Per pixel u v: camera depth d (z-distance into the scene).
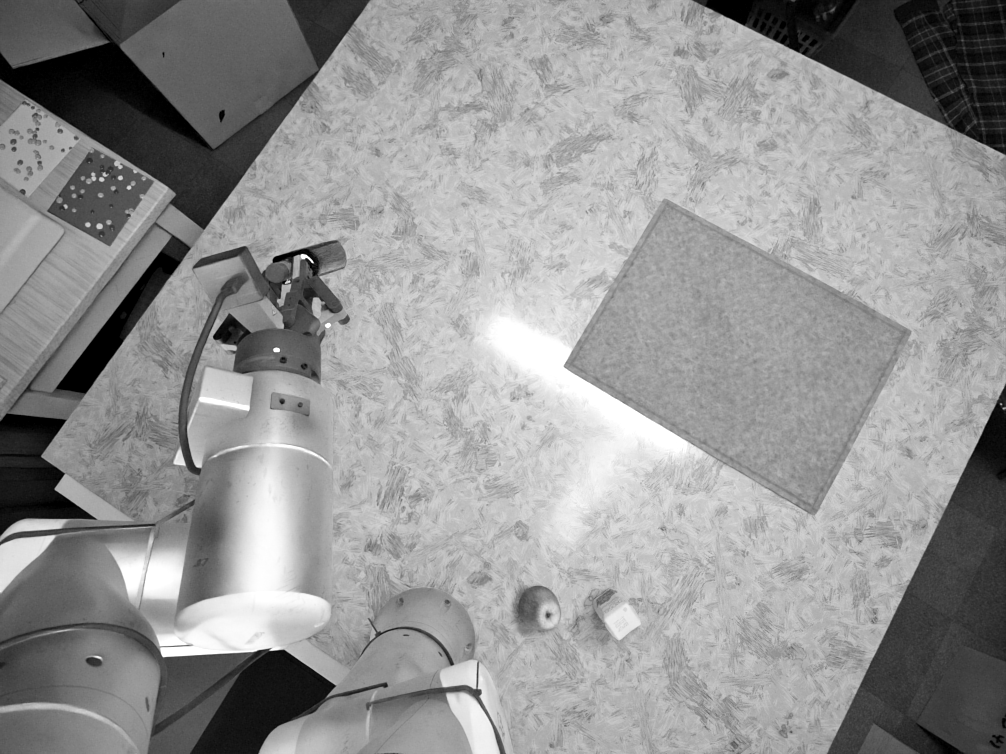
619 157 0.945
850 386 0.868
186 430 0.383
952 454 0.851
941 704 1.506
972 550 1.605
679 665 0.814
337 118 0.971
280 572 0.348
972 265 0.898
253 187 0.954
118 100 1.916
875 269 0.902
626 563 0.839
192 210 1.842
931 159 0.929
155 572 0.397
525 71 0.976
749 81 0.961
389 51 0.990
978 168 0.925
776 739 0.794
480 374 0.891
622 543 0.843
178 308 0.923
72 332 1.076
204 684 1.603
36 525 0.391
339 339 0.907
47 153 1.057
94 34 1.385
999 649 1.561
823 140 0.940
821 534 0.838
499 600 0.835
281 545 0.359
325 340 0.907
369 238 0.934
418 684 0.469
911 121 0.941
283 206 0.947
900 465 0.851
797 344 0.881
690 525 0.845
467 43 0.988
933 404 0.864
